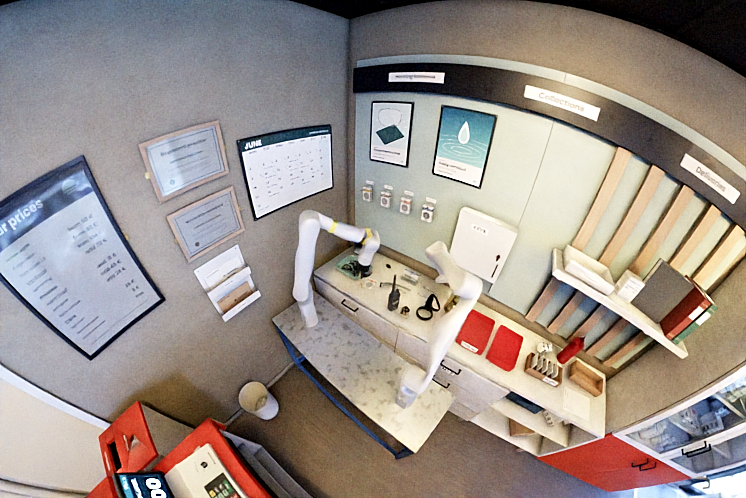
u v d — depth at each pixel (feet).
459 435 4.982
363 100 3.170
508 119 2.172
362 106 3.265
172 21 0.713
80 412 1.278
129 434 1.700
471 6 1.341
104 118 0.820
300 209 4.059
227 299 3.487
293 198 3.740
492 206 3.123
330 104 3.178
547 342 3.714
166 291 2.414
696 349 1.212
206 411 3.854
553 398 2.865
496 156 2.614
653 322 1.682
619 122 1.233
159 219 1.951
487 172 2.849
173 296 2.546
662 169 1.129
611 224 1.997
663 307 1.530
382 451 4.692
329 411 5.372
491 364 3.400
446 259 2.862
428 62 2.190
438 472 4.291
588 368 3.039
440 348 2.528
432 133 2.959
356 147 3.936
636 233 1.776
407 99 2.779
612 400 2.635
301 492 3.236
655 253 1.661
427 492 3.931
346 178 4.637
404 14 1.796
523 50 1.462
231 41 1.353
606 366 3.008
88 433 2.313
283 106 2.559
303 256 3.116
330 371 3.751
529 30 1.233
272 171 3.084
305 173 3.652
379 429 5.113
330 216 4.865
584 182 1.998
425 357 3.995
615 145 1.455
